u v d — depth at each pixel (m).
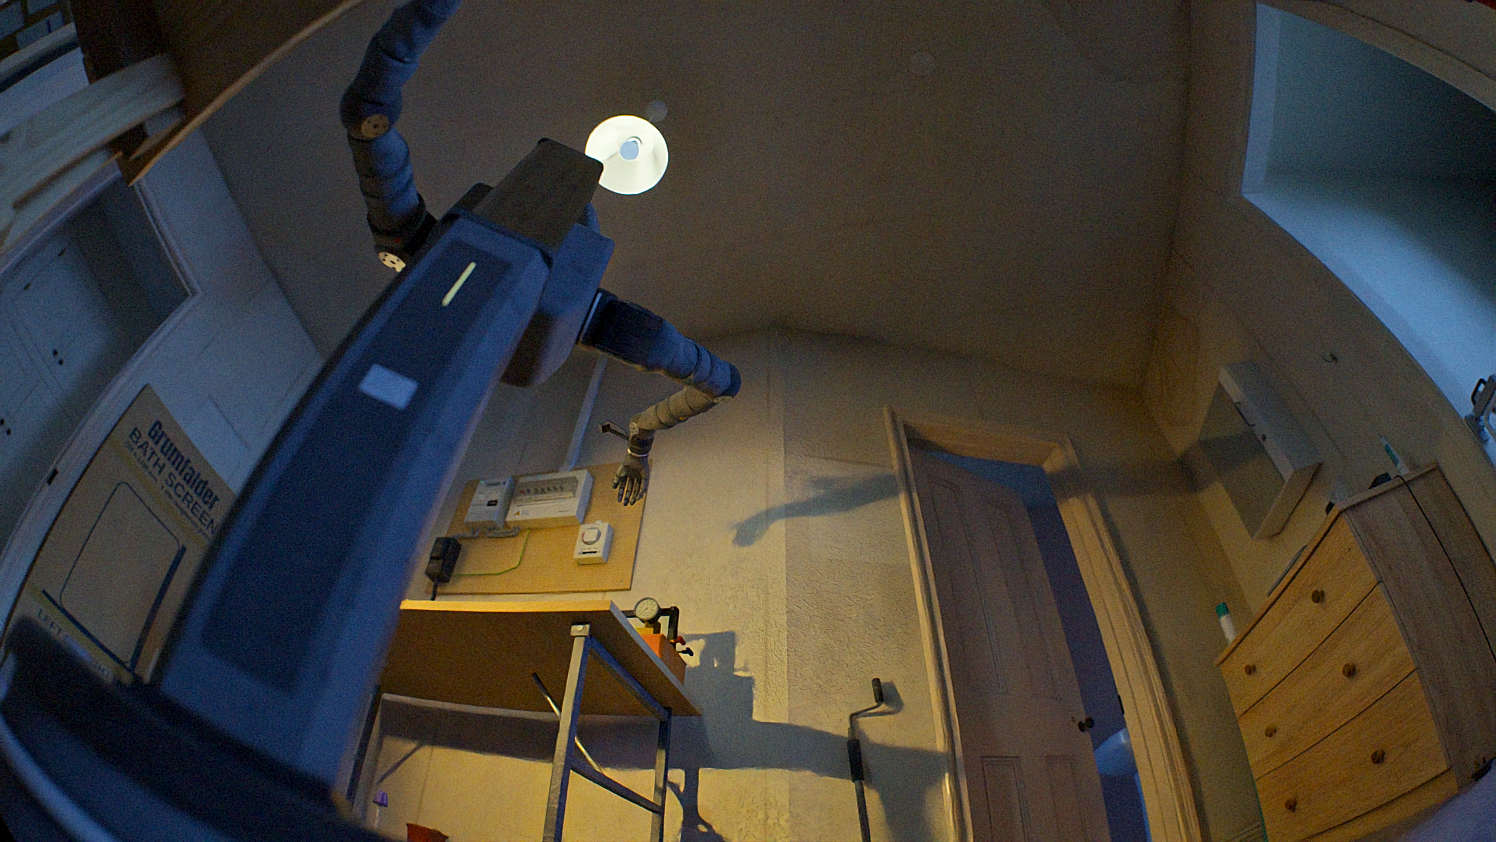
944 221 2.422
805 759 1.357
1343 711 0.839
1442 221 1.573
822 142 2.211
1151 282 2.571
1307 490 1.594
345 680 0.303
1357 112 1.787
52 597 0.869
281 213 2.262
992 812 1.411
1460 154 1.702
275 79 1.815
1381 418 1.172
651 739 1.449
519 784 1.371
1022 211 2.374
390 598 0.370
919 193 2.343
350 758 0.299
